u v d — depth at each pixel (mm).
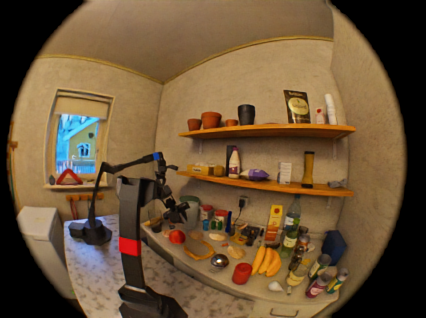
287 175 562
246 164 832
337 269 158
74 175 730
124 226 182
